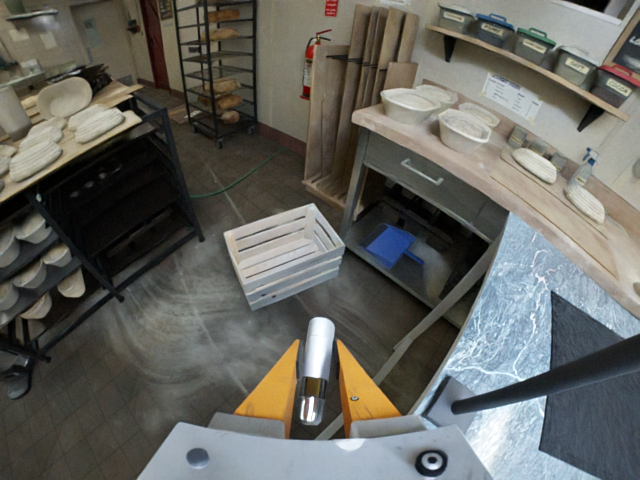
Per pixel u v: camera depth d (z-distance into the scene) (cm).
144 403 83.4
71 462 55.8
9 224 63.7
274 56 166.1
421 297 118.4
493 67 83.0
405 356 114.6
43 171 51.8
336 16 115.4
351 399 9.4
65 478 51.0
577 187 64.3
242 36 160.1
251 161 206.6
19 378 68.3
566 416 20.0
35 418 61.3
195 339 109.7
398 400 99.9
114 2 266.5
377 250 134.0
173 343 106.1
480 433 20.6
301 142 207.5
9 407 59.6
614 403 20.0
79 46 266.5
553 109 73.8
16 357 67.3
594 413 19.6
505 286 34.9
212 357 105.5
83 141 61.3
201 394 92.9
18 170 45.2
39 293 71.9
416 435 5.6
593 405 20.4
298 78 166.9
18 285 63.8
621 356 6.8
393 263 123.9
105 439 67.0
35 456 51.8
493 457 18.4
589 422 18.9
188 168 196.2
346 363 13.1
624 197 65.2
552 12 51.3
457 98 97.7
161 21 231.6
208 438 5.2
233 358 106.9
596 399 20.9
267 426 7.0
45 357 78.4
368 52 106.7
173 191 123.0
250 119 229.2
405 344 97.5
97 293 113.7
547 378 11.3
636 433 16.6
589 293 35.0
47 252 79.8
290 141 215.8
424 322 87.7
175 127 249.9
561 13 49.4
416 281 123.8
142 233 118.4
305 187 189.0
